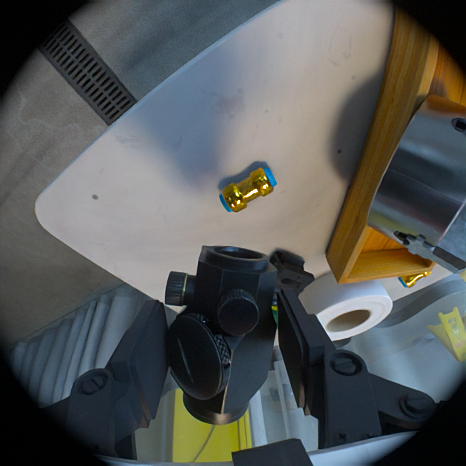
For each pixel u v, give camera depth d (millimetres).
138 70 756
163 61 748
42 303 1579
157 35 694
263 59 175
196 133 209
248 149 224
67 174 218
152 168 226
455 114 134
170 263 320
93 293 1545
